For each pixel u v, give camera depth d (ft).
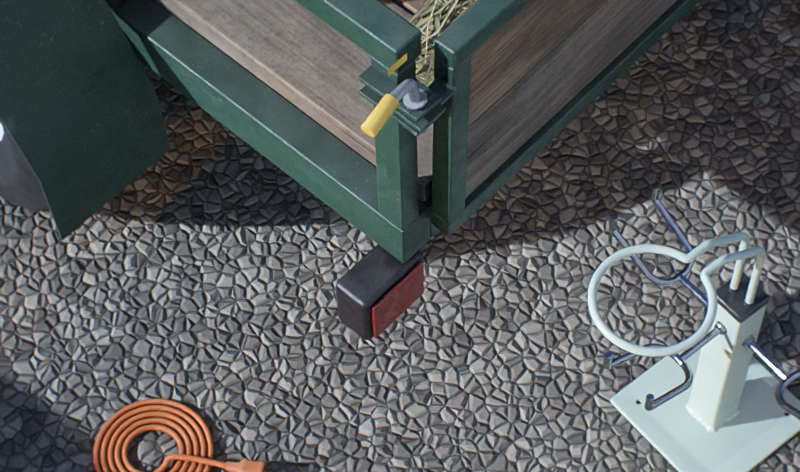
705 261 9.085
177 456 8.521
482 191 7.655
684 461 8.514
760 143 9.441
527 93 7.447
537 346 8.855
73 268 9.120
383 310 7.785
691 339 7.031
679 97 9.598
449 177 7.292
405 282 7.790
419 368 8.804
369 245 9.163
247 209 9.283
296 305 8.992
